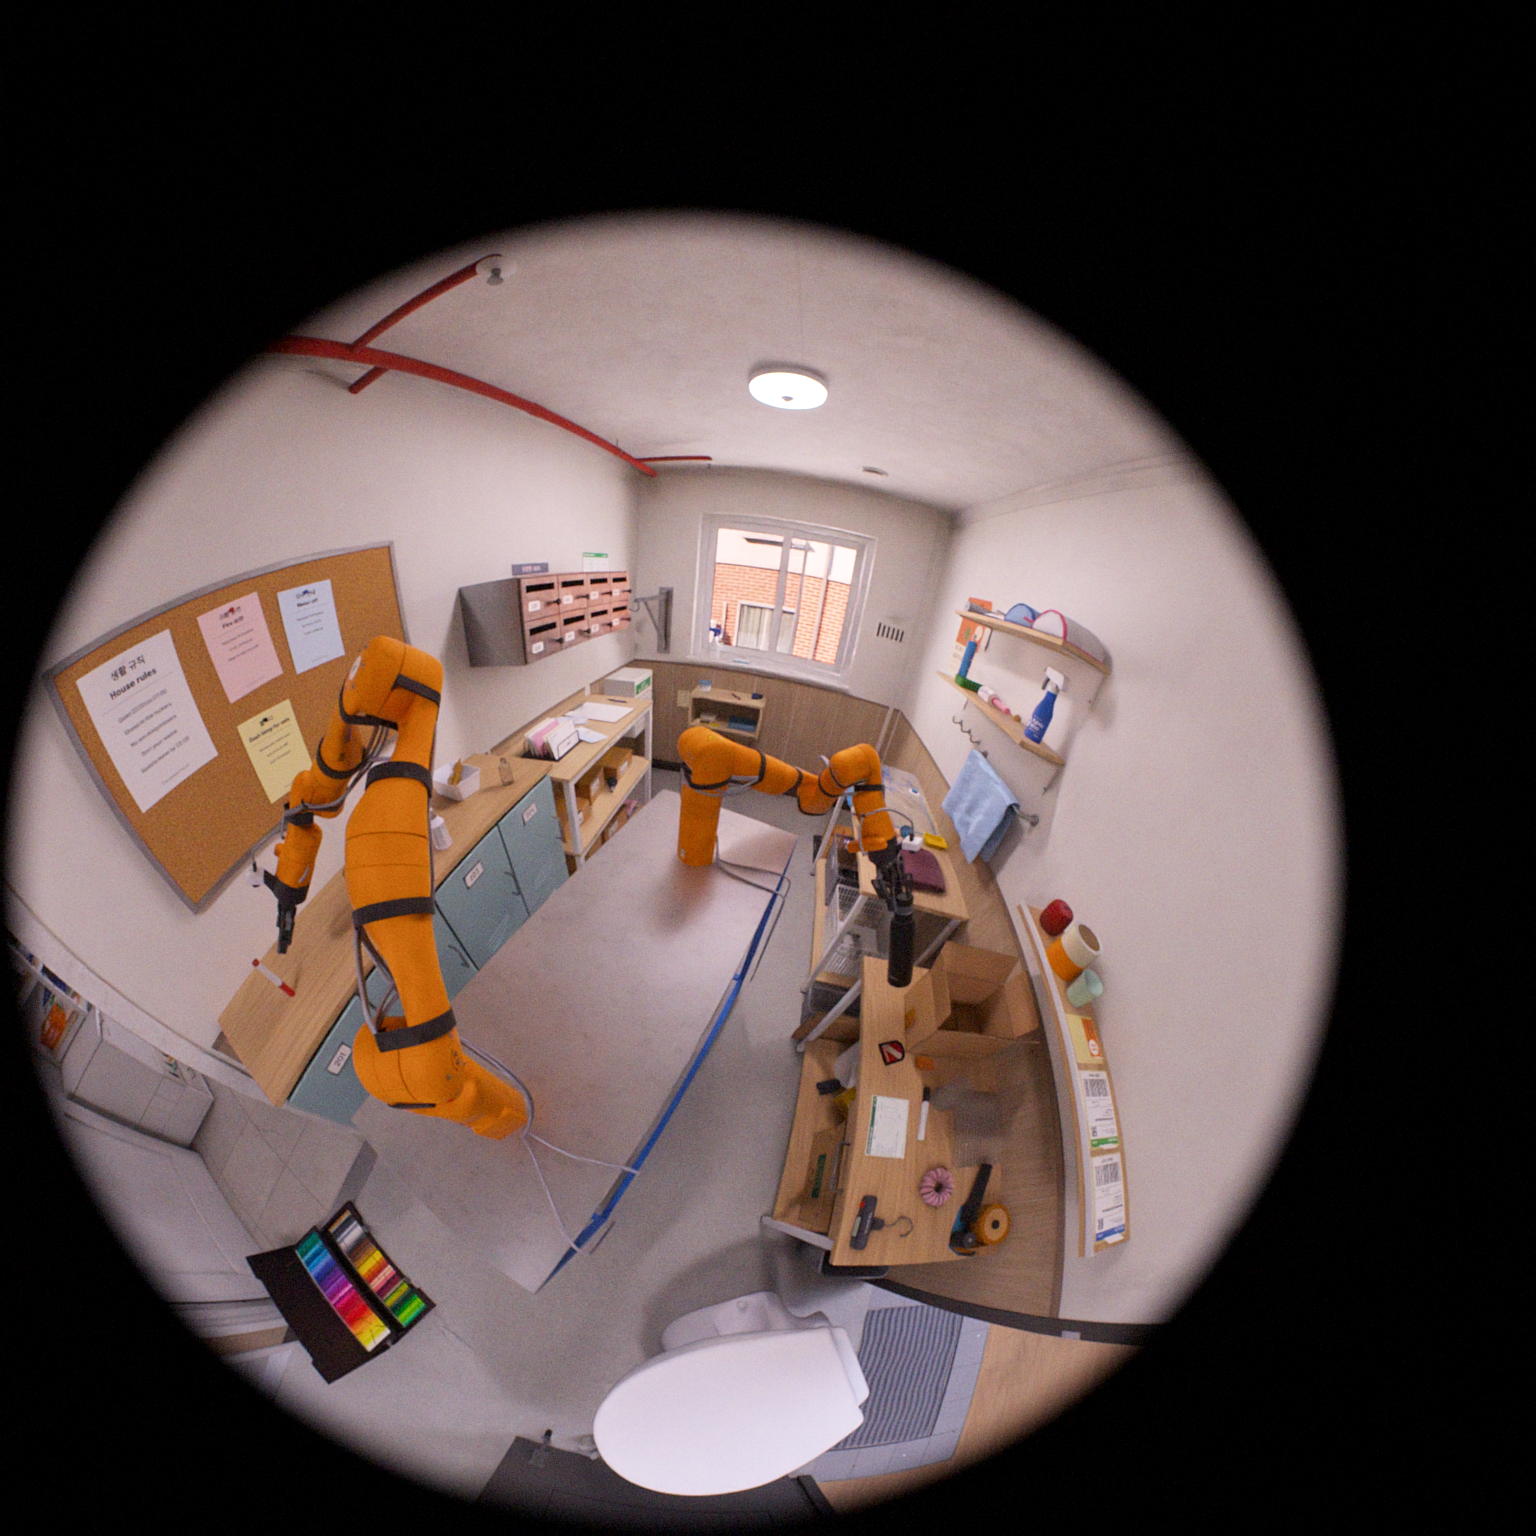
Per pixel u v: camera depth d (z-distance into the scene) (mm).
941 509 1121
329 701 631
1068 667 603
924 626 1710
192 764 328
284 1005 508
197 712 307
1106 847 500
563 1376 458
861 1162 589
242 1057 395
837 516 1426
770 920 2010
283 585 374
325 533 399
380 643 264
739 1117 1274
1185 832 277
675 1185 1071
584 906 813
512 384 429
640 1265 833
